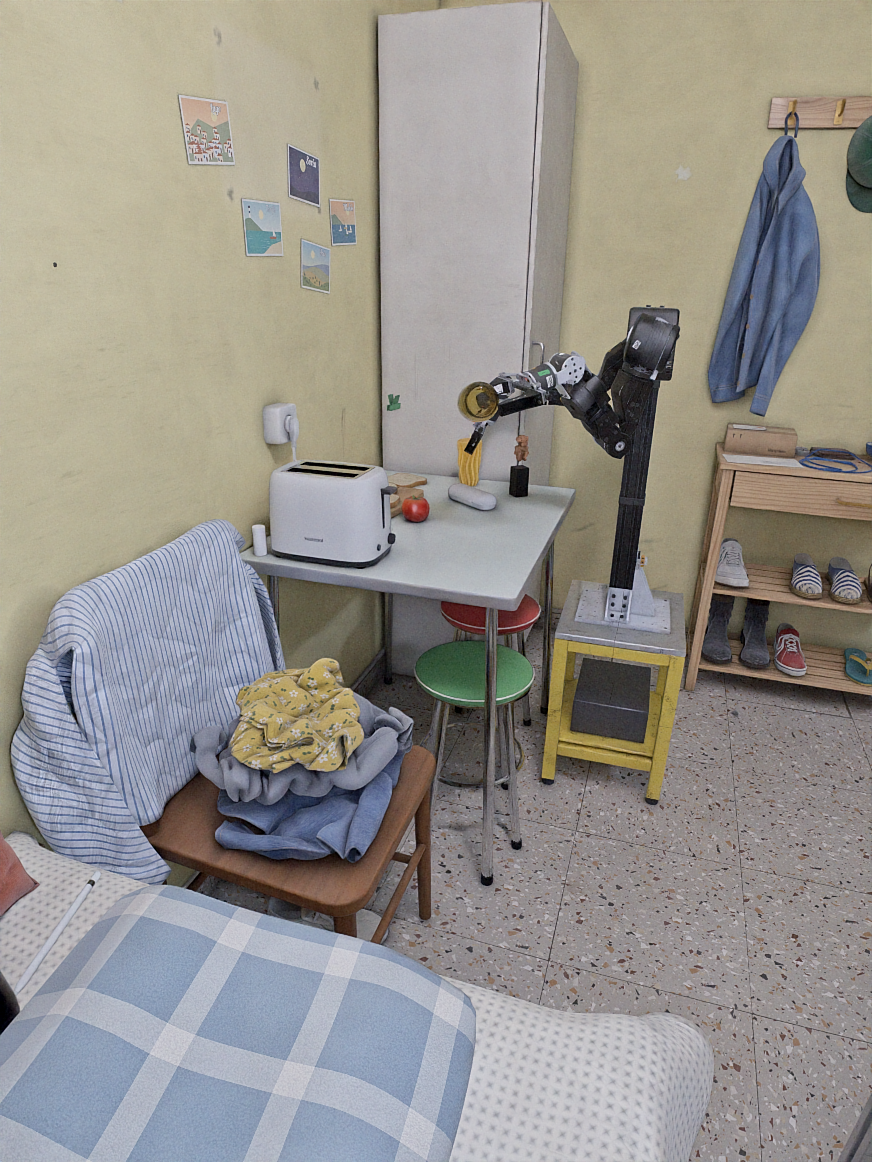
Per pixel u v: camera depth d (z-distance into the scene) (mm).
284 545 1446
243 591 1302
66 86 935
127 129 1052
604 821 1814
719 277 2203
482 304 1933
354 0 1646
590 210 2245
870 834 1771
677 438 2425
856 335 2143
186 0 1122
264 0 1319
